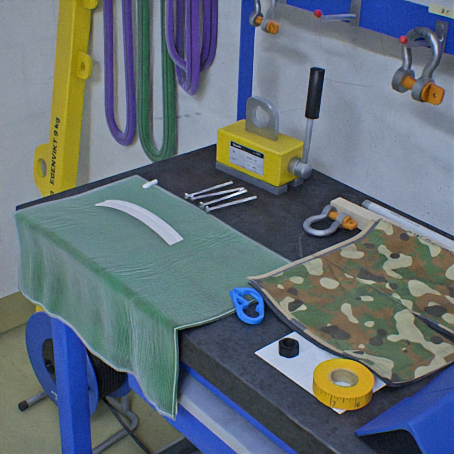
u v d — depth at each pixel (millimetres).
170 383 985
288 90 1525
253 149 1256
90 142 2140
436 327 967
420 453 793
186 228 1155
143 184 1270
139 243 1116
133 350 1043
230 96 1657
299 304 991
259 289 1003
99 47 1975
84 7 1898
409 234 1110
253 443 932
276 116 1244
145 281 1029
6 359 2267
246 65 1371
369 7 1149
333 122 1462
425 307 995
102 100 2035
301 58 1476
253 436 941
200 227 1159
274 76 1543
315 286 1027
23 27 2056
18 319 2395
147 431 2042
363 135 1417
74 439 1368
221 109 1691
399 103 1338
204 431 1032
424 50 1271
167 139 1804
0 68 2057
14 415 2076
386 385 878
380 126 1382
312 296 1007
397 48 1309
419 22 1094
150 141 1871
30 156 2213
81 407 1350
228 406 984
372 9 1146
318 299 1002
